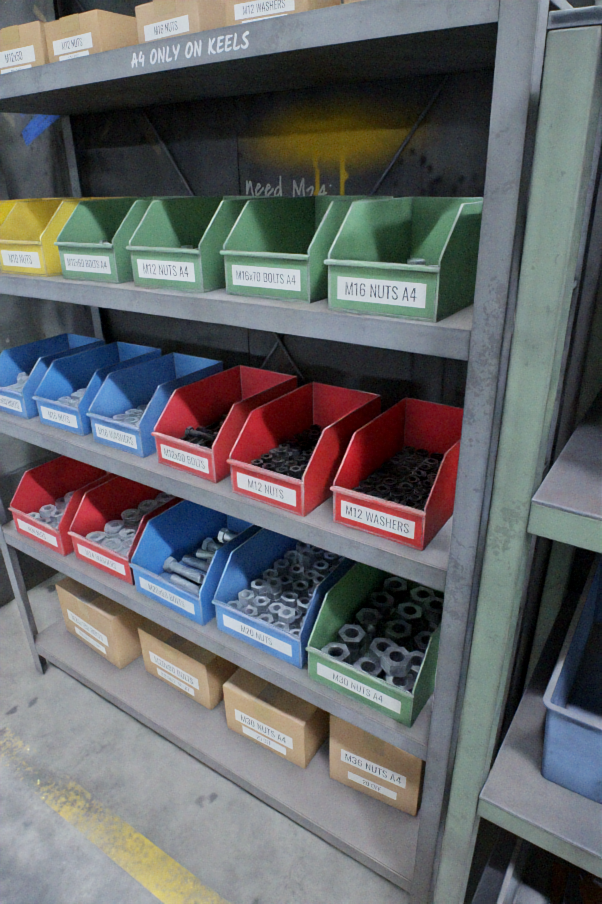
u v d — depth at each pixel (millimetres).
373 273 701
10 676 1734
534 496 598
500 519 621
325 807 1233
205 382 1144
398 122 1040
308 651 1029
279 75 955
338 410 1099
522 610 1219
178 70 882
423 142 1030
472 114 970
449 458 834
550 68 452
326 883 1205
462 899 930
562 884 1085
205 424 1172
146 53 749
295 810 1229
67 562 1399
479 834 1289
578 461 667
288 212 939
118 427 1126
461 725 760
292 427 1089
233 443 1032
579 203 483
